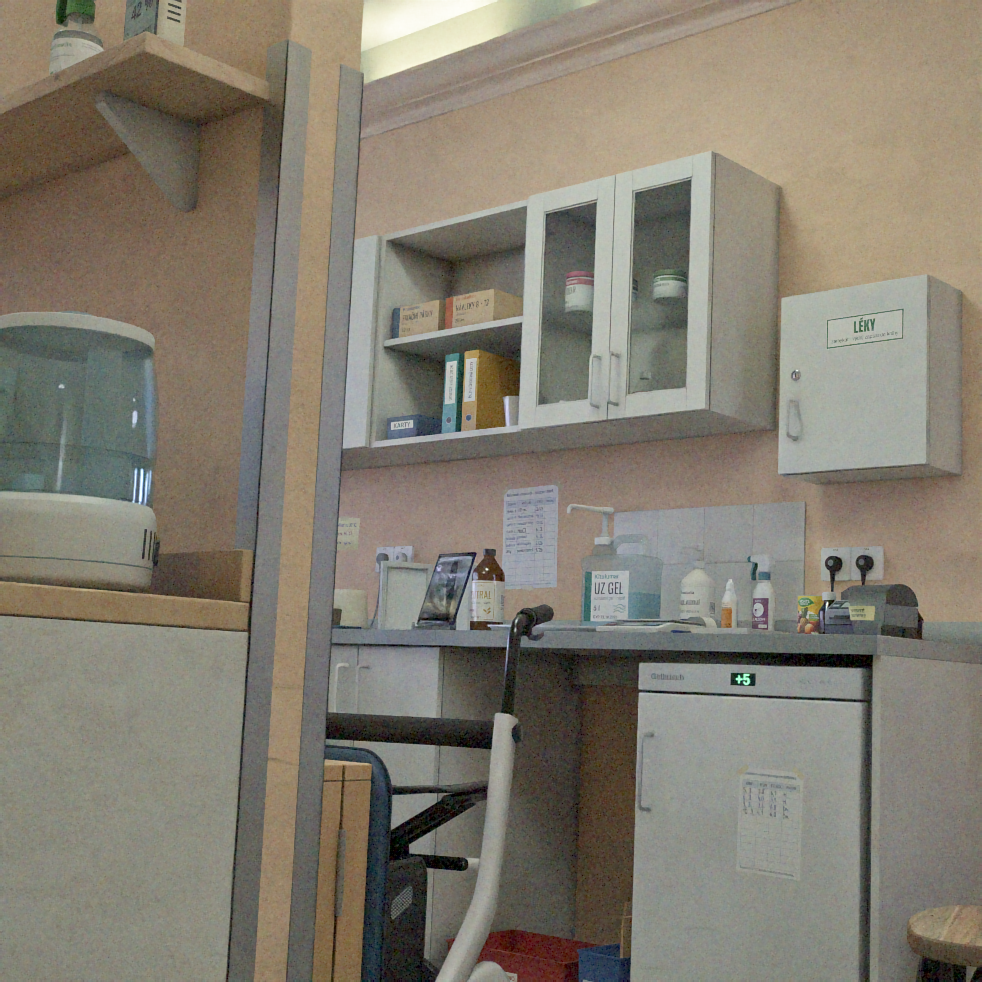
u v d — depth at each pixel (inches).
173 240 61.13
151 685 51.22
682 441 156.00
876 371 133.46
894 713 113.94
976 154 137.45
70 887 48.45
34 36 71.36
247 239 57.69
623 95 167.62
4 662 47.15
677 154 161.30
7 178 68.25
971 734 123.85
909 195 141.61
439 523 178.86
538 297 155.38
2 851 46.74
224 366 57.66
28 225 69.44
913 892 114.61
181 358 59.68
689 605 144.58
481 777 147.86
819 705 115.37
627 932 127.99
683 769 123.13
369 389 171.93
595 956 128.28
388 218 192.20
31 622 47.94
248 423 56.08
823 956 112.47
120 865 49.90
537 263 156.09
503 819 94.29
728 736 120.59
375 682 149.96
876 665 113.01
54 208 68.01
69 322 52.48
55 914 47.99
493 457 174.18
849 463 134.13
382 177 194.03
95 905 49.10
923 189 140.69
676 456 156.28
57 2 63.69
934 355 131.48
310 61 58.28
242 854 53.65
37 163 66.02
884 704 112.82
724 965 118.16
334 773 62.61
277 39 58.01
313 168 58.16
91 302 64.83
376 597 184.70
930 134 140.92
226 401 57.28
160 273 61.48
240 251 57.90
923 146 141.26
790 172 151.10
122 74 55.69
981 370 134.44
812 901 113.66
